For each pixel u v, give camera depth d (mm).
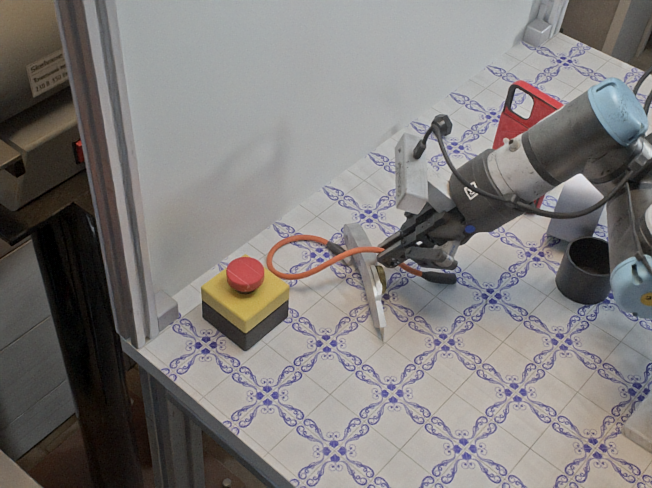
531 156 858
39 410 1764
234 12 827
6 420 1696
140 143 822
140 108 797
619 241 815
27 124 1010
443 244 956
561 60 1359
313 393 926
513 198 872
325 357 958
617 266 799
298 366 948
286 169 1047
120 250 840
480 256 1073
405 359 962
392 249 978
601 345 992
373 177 1158
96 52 682
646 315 805
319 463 872
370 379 942
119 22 726
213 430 955
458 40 1219
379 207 1121
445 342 981
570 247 1030
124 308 923
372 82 1096
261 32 874
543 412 928
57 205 1032
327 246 1061
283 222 1092
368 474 867
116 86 718
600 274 997
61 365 1743
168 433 1055
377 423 906
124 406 1491
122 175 790
